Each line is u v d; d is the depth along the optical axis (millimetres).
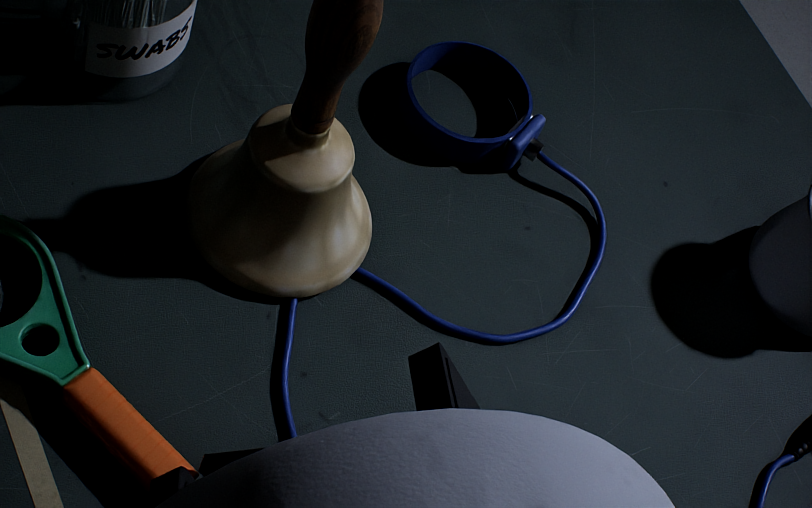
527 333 608
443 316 607
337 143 564
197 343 569
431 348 162
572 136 681
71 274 572
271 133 559
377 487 121
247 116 638
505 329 611
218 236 583
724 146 704
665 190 678
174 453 526
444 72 683
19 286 563
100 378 535
